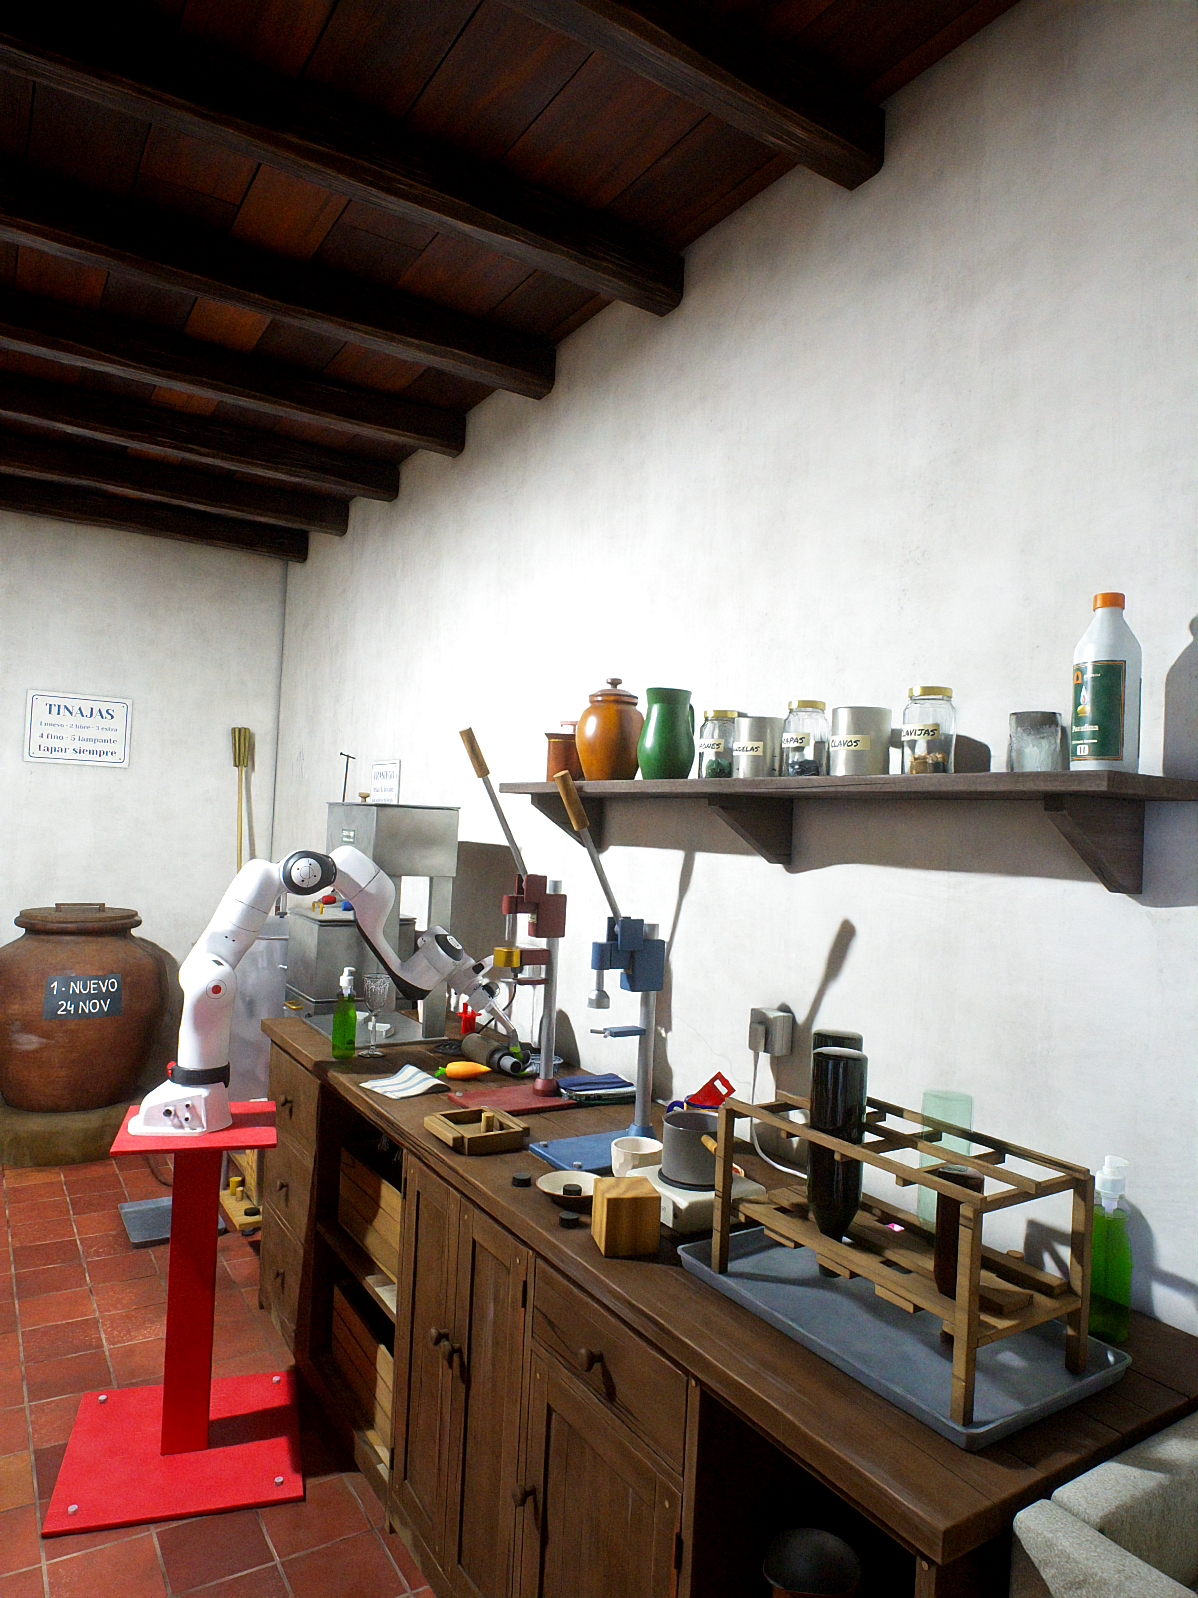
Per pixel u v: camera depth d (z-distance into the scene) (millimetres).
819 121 1766
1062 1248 1445
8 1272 3069
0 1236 3319
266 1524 2037
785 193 2087
